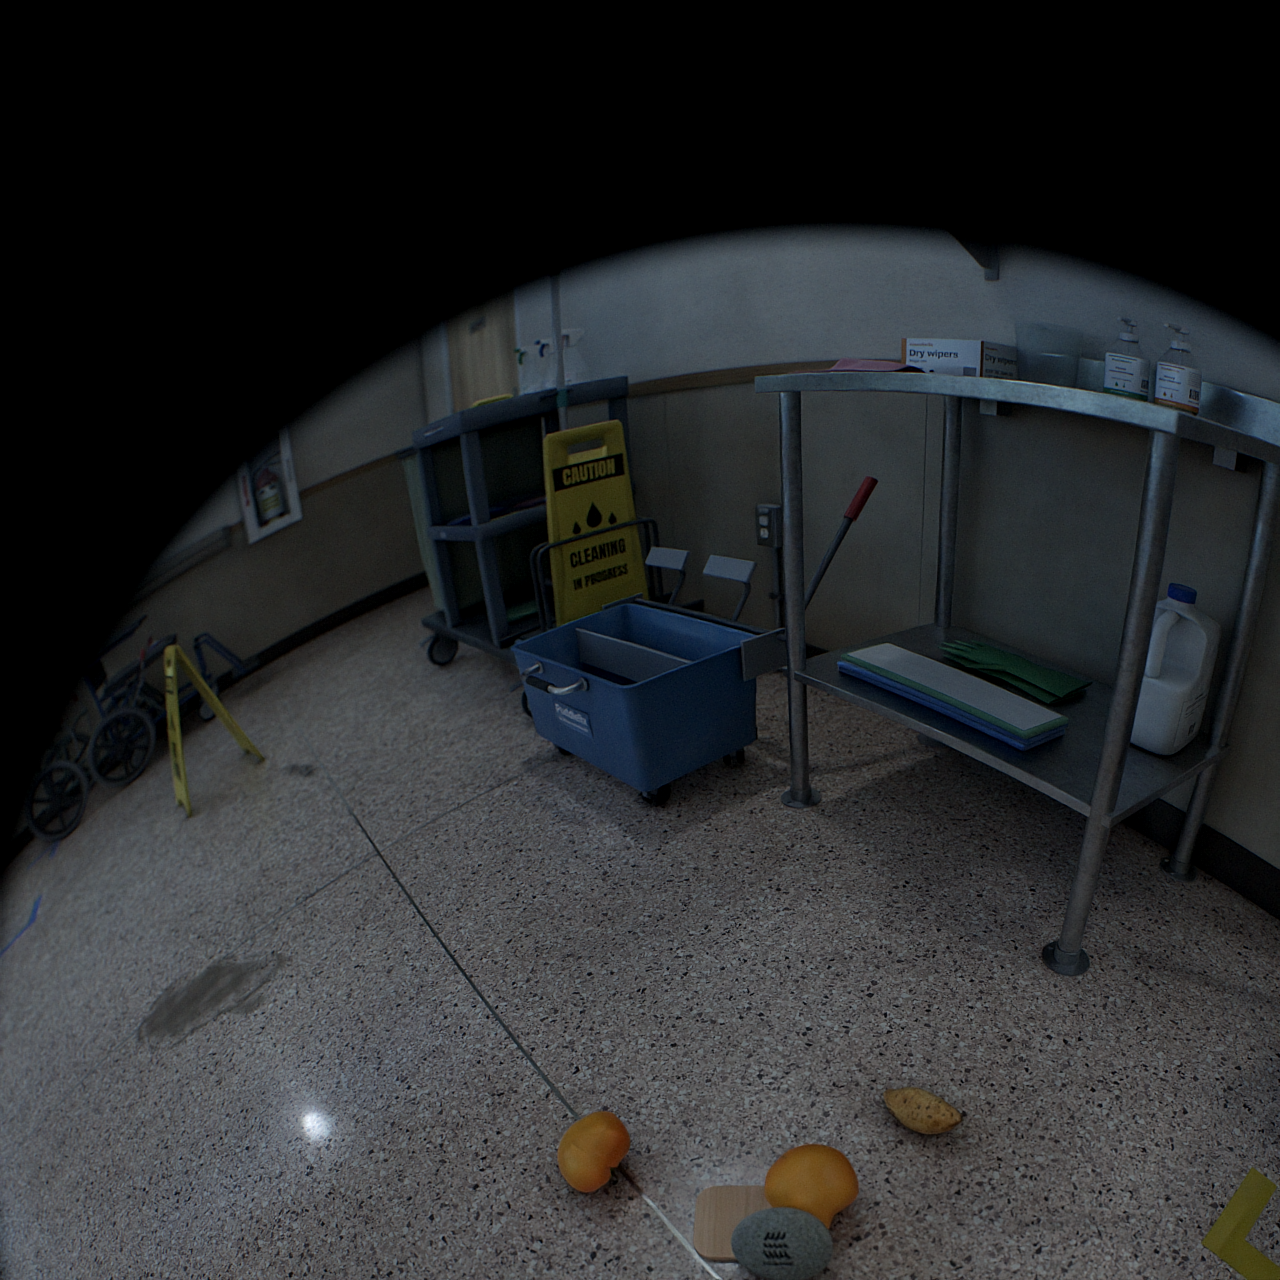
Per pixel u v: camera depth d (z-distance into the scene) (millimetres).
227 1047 1166
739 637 1424
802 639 1254
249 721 2279
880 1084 1108
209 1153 1021
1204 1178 1011
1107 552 1133
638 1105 1086
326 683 2378
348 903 1402
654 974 1241
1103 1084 1108
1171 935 1309
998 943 1284
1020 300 800
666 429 1631
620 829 1498
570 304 1394
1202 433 561
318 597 2815
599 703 1353
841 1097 1095
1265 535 844
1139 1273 930
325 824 1622
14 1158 982
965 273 802
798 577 1150
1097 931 1309
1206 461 857
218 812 1778
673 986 1224
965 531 1315
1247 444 621
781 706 1832
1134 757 1126
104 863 1730
